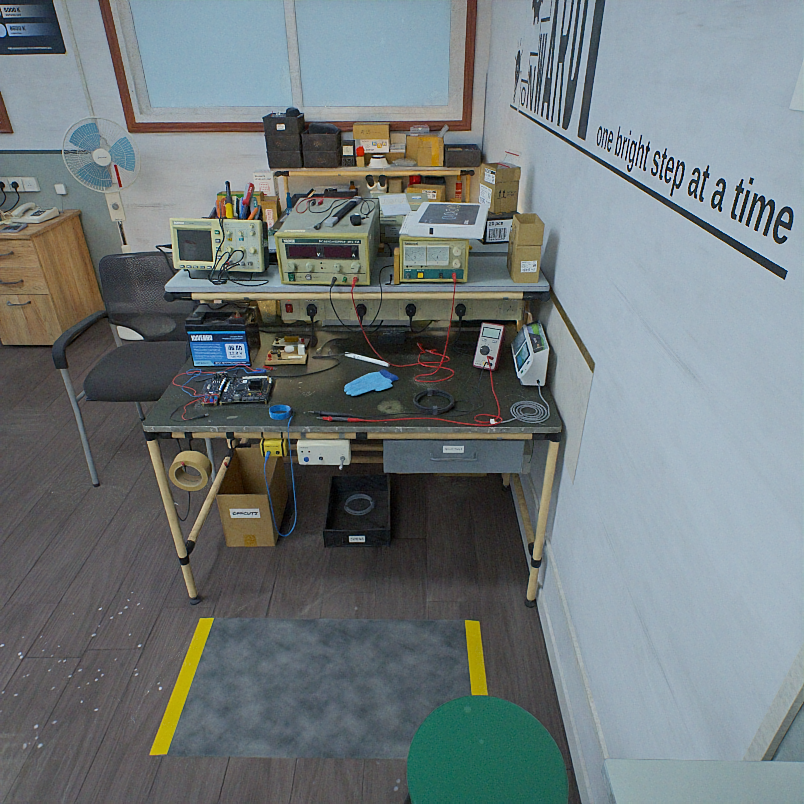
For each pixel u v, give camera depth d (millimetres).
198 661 1876
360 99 3637
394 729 1685
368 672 1838
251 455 2449
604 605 1377
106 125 3715
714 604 879
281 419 1707
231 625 1992
